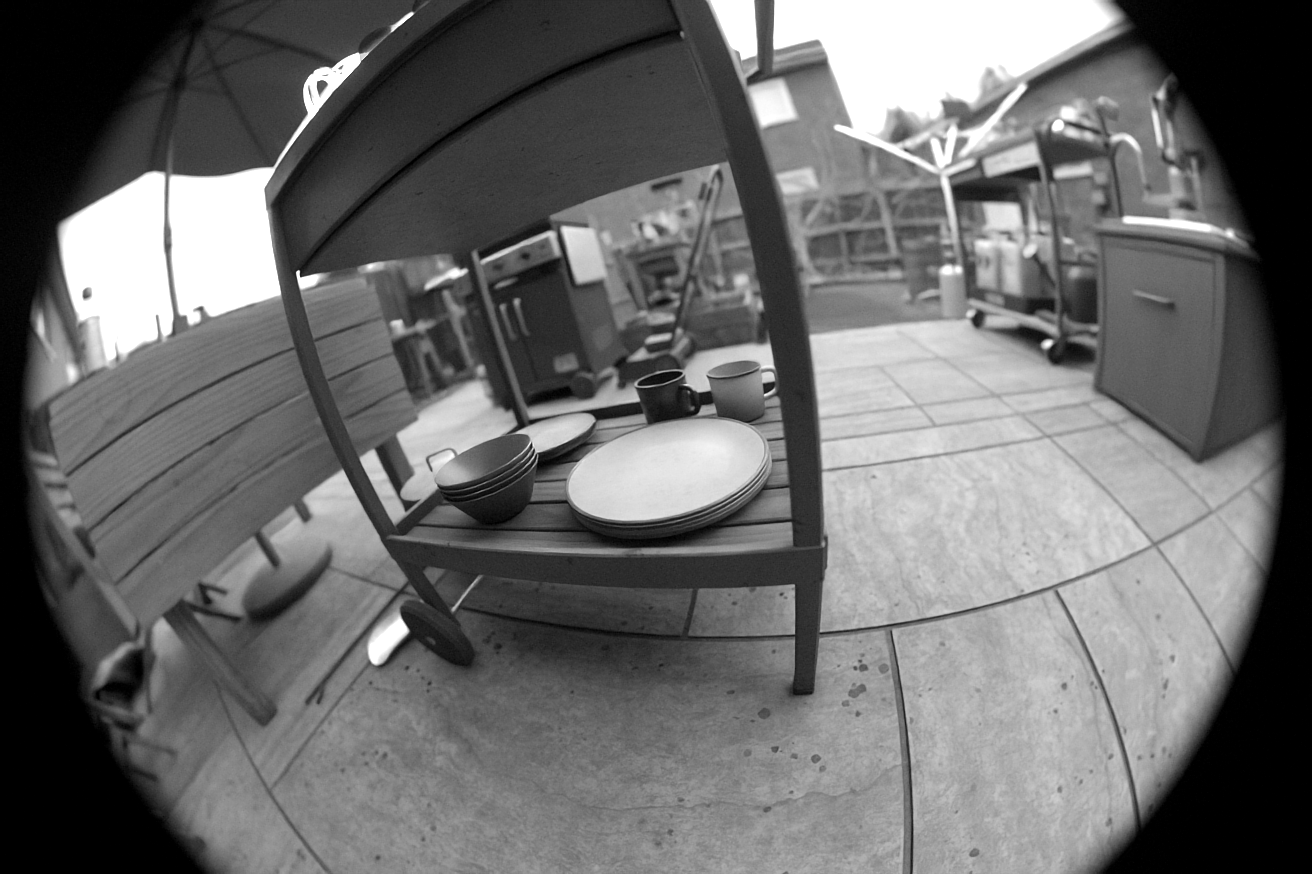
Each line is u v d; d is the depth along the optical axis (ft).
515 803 0.964
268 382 1.605
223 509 1.219
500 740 1.271
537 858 0.728
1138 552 0.819
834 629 1.493
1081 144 1.520
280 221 0.953
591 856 0.744
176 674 1.130
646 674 1.548
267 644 1.839
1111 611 0.727
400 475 2.887
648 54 0.590
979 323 4.999
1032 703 0.695
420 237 1.471
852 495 2.356
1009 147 2.403
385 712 1.389
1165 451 1.082
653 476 1.537
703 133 1.204
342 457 1.347
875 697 1.103
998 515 1.657
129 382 0.618
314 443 1.938
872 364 4.587
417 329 10.755
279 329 1.671
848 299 10.456
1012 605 1.136
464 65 0.610
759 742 1.101
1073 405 2.210
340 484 5.766
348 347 2.245
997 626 1.094
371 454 7.215
